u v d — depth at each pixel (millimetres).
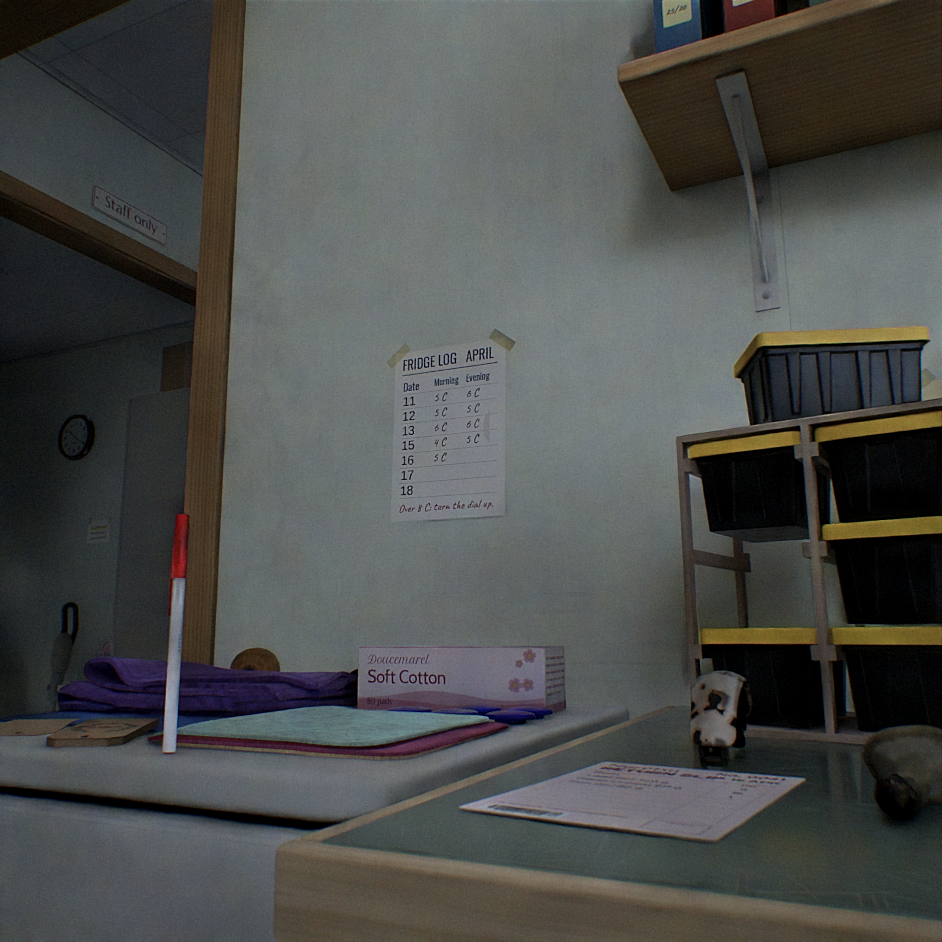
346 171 1131
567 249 963
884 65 713
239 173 1221
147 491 3189
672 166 866
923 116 784
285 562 1067
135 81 2520
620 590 870
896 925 208
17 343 4784
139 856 475
